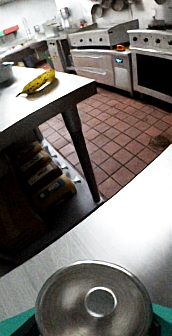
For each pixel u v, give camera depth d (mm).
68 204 892
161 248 132
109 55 1694
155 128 1507
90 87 375
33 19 3763
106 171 1305
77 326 55
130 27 1567
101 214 171
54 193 822
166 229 142
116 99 2024
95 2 1805
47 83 433
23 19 3596
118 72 1791
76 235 162
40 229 747
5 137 320
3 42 3766
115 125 1663
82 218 826
